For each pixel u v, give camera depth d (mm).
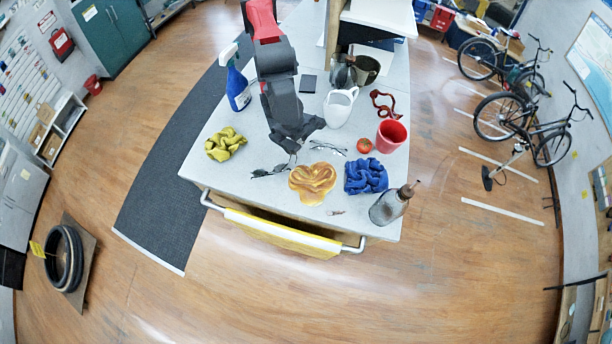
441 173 1732
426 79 2290
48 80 1328
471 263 1378
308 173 677
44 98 1353
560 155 1616
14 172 889
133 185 1602
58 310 908
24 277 883
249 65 977
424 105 2084
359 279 1362
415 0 2251
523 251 1379
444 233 1498
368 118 841
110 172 1652
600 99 807
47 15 828
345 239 856
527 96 1341
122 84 2246
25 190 1085
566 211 1374
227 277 1341
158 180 1634
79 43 1574
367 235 663
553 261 1278
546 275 1225
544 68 1870
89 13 1336
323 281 1356
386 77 962
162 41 2684
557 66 1556
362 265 1405
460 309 1218
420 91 2180
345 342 1164
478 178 1719
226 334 1158
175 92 2106
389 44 862
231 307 1249
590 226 919
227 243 1447
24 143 1151
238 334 1166
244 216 730
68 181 1575
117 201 1528
